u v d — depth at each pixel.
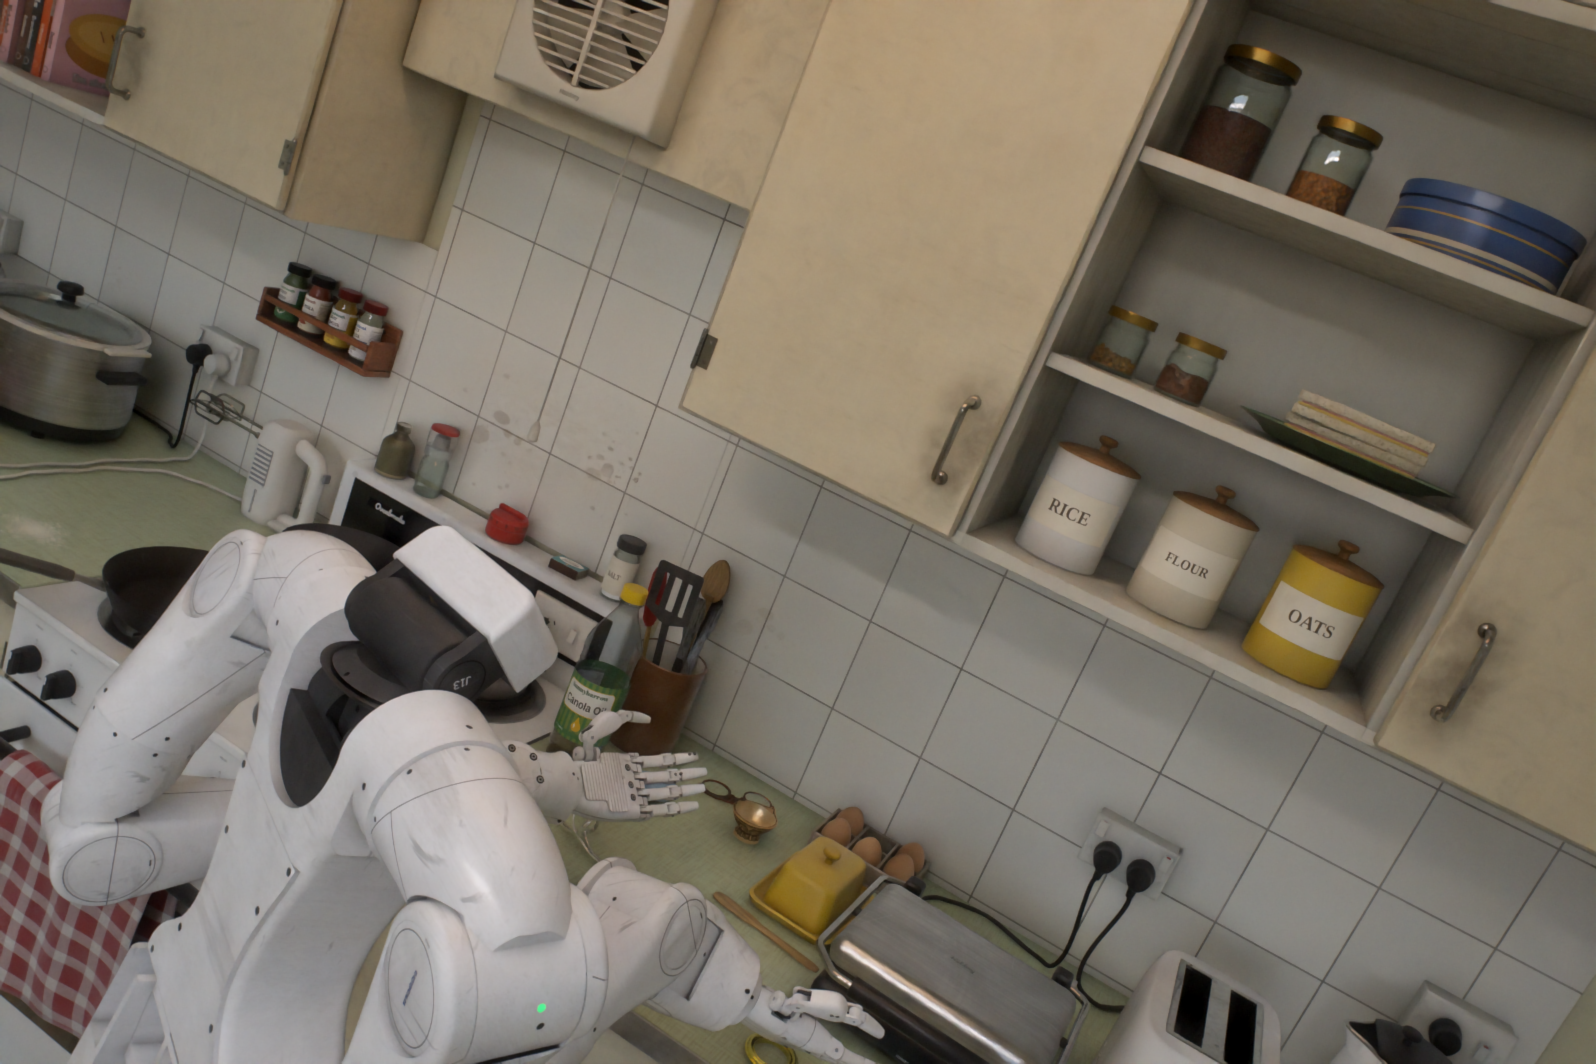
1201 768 1.611
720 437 1.833
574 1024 0.693
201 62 1.756
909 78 1.358
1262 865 1.593
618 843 1.551
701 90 1.609
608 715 1.365
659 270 1.842
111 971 1.453
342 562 0.938
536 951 0.676
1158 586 1.389
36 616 1.554
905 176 1.371
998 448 1.382
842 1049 1.111
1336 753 1.544
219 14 1.734
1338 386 1.498
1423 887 1.520
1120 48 1.268
